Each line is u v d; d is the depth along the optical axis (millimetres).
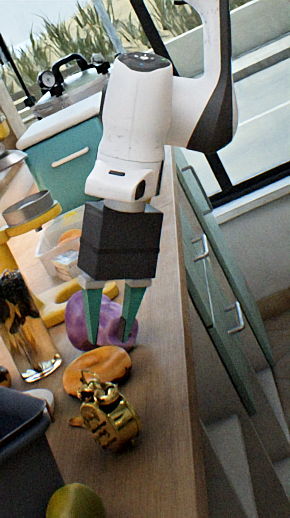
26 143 2905
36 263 2507
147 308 1763
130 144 1312
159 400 1367
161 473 1172
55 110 3545
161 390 1396
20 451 1101
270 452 2773
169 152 3138
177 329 1594
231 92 1392
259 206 4051
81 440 1362
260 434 2771
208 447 1550
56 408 1514
